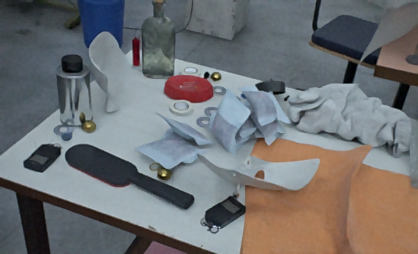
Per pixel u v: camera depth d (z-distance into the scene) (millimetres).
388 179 861
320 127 939
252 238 733
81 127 928
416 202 820
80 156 838
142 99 1019
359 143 948
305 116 953
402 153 932
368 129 923
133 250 1401
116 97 1018
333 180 837
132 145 894
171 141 878
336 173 845
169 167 819
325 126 935
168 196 768
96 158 837
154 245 1318
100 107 985
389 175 869
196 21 3354
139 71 1111
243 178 722
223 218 745
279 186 716
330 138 954
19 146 871
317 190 819
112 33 3016
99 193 790
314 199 806
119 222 752
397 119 908
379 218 782
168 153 847
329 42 2327
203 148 902
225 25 3289
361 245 731
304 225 758
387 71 1521
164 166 819
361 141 930
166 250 1307
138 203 778
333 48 2323
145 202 781
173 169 849
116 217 752
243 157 889
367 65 2249
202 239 728
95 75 890
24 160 821
